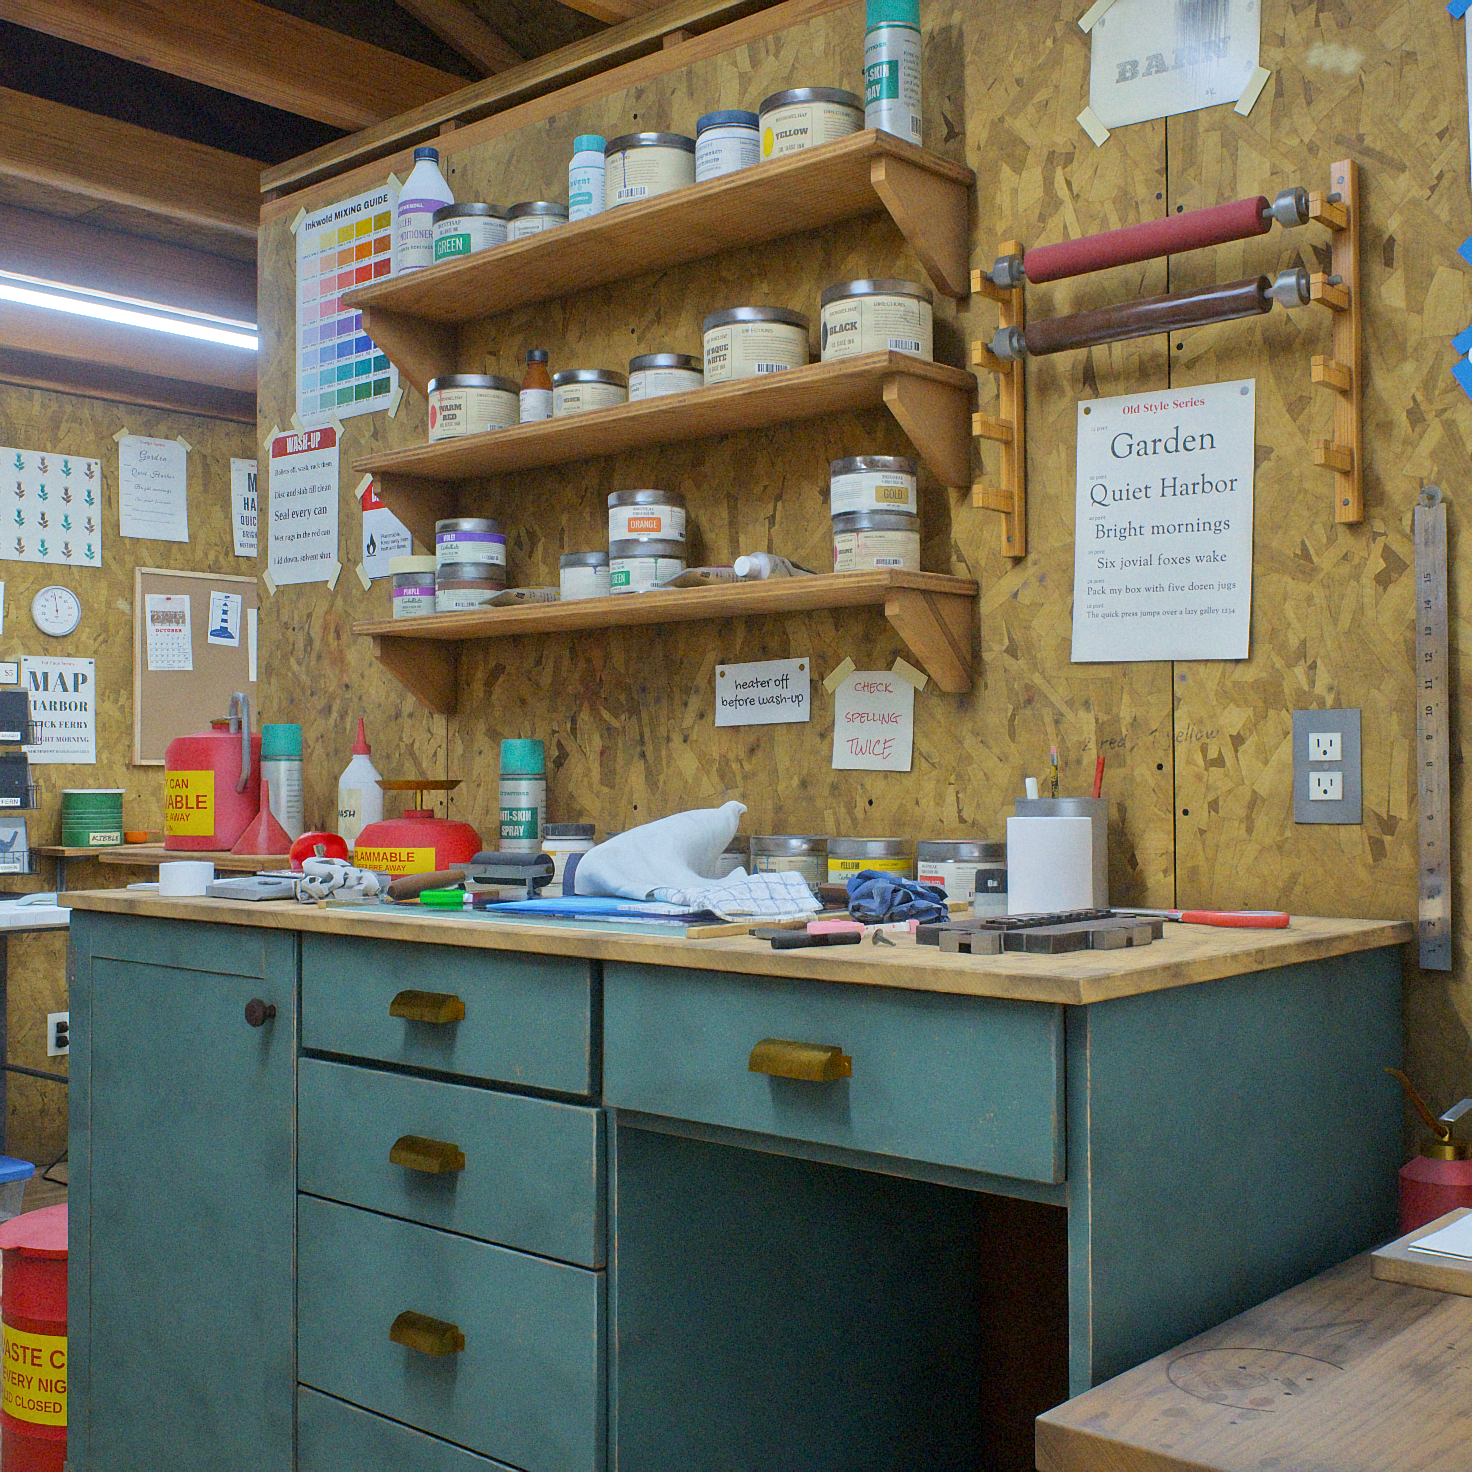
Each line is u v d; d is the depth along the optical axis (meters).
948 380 2.011
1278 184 1.810
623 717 2.437
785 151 2.053
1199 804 1.857
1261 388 1.819
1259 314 1.758
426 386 2.649
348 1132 1.834
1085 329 1.868
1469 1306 1.398
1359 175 1.753
